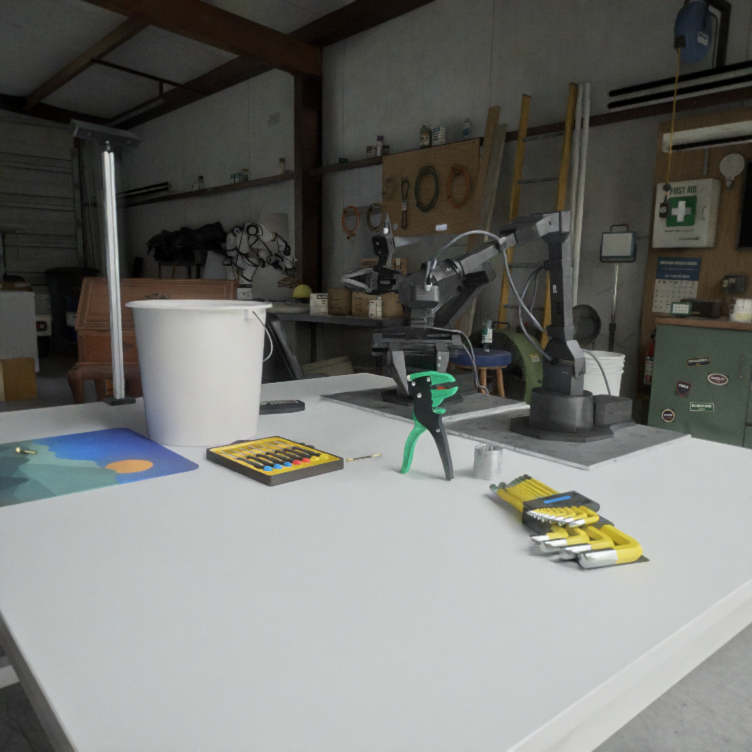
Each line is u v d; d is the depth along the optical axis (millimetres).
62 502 939
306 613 646
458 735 480
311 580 715
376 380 2034
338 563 758
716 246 4095
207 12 6129
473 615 648
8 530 837
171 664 560
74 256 11176
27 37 7799
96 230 11565
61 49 8142
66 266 11119
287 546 802
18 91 10172
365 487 1025
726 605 698
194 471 1092
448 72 5684
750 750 1622
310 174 7025
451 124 5721
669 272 4332
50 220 10830
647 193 4446
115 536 824
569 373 1329
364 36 6485
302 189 7033
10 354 6911
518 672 557
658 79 4324
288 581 712
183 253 8503
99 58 7837
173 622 626
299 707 508
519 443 1271
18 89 10073
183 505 935
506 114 5275
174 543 805
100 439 1275
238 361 1240
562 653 586
